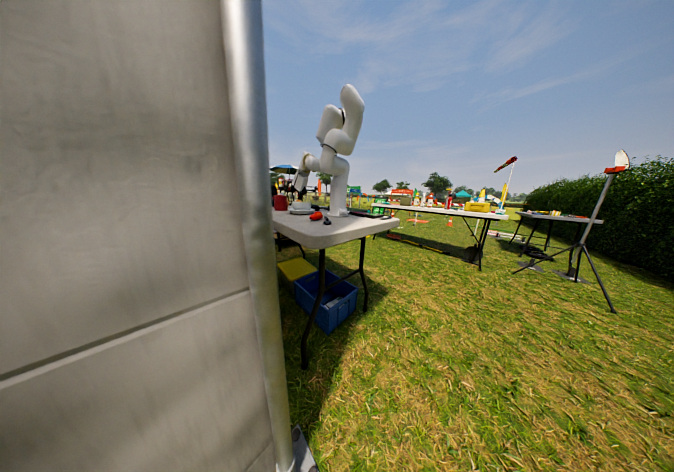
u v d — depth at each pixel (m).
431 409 0.542
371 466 0.415
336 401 0.556
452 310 1.064
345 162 0.706
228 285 0.205
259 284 0.210
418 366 0.690
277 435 0.303
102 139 0.114
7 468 0.108
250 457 0.292
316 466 0.409
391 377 0.642
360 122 0.619
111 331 0.136
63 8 0.092
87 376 0.130
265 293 0.217
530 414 0.530
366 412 0.521
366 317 0.976
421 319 0.975
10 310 0.100
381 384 0.616
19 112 0.090
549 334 0.880
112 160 0.119
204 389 0.206
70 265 0.114
